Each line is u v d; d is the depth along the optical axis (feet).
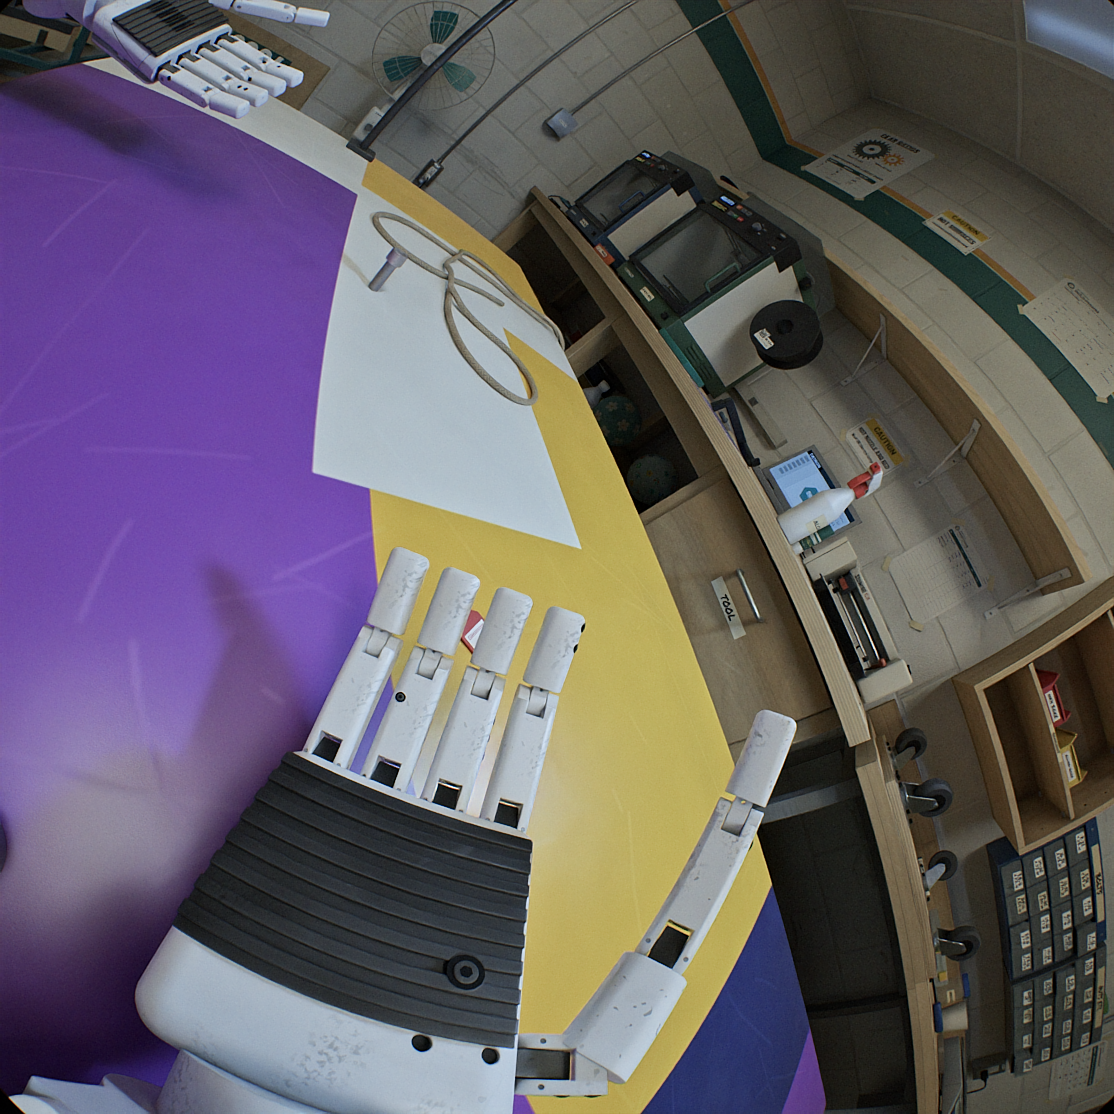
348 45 2.463
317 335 0.812
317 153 1.249
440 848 0.284
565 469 1.512
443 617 0.455
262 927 0.164
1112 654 1.410
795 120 4.239
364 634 0.445
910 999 1.049
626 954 0.248
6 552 0.218
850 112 3.851
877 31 2.143
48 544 0.269
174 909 0.222
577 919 0.594
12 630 0.205
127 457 0.390
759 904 1.074
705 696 1.518
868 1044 1.808
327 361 0.805
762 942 0.966
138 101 0.449
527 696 0.464
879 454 3.576
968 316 2.939
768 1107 0.491
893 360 3.437
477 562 0.901
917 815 2.576
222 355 0.581
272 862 0.207
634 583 1.494
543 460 1.406
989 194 2.530
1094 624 1.622
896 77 2.716
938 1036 1.061
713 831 0.330
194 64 0.313
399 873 0.252
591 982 0.522
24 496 0.250
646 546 1.782
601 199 4.747
